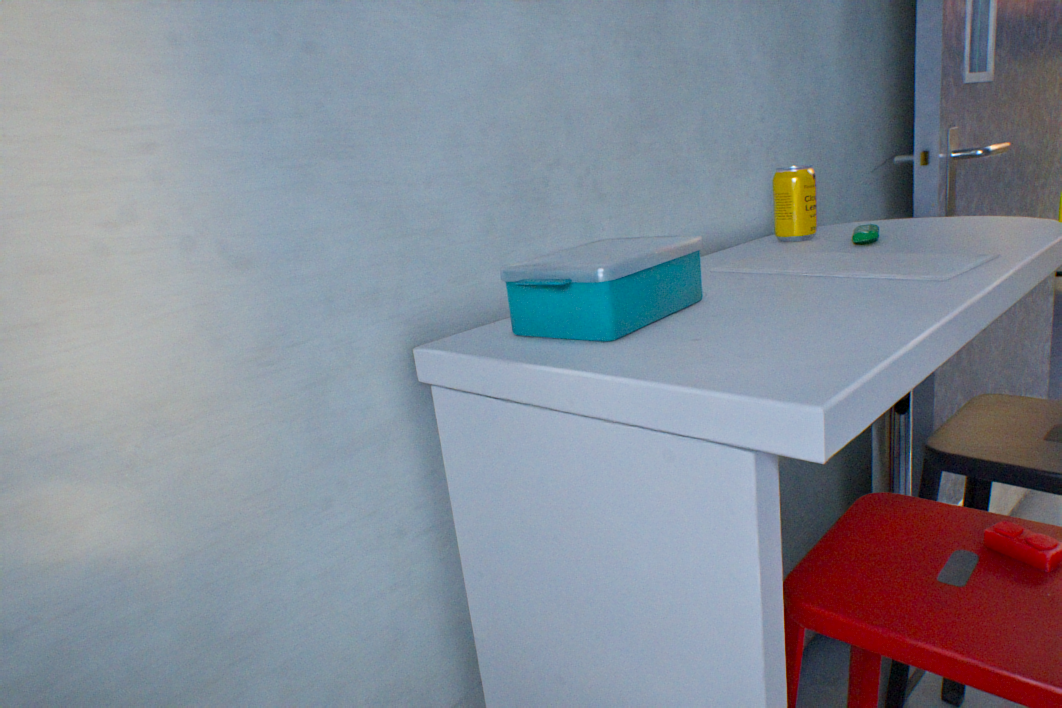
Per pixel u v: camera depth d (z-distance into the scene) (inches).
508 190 33.55
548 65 34.56
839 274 33.20
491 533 29.46
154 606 24.22
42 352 21.30
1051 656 23.21
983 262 31.84
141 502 23.61
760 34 47.90
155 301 23.32
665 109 41.38
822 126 55.63
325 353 27.77
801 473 59.09
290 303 26.57
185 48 23.22
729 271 37.64
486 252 32.98
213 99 23.97
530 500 27.02
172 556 24.47
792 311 27.70
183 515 24.59
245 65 24.59
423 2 29.32
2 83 20.08
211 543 25.36
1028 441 38.06
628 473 23.03
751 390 19.60
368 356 29.13
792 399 18.54
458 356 27.79
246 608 26.51
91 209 21.82
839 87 57.07
